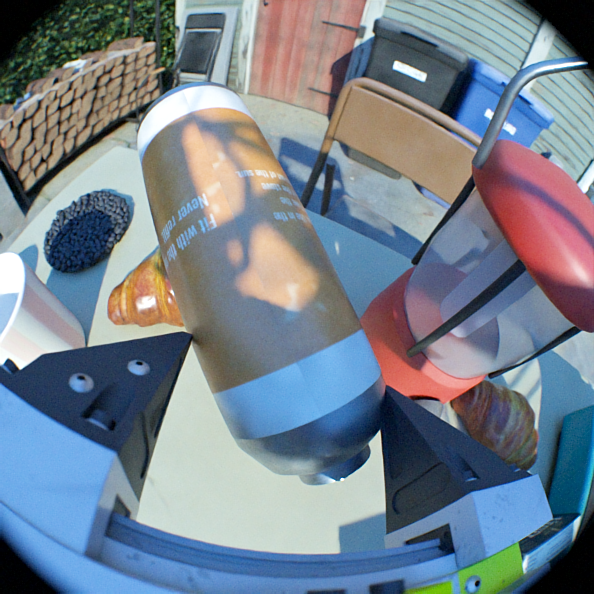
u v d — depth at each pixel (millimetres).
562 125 933
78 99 1037
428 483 64
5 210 921
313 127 1791
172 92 106
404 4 919
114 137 1524
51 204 277
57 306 166
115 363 62
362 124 468
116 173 316
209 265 91
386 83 1084
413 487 69
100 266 246
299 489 180
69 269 228
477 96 878
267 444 83
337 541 160
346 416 82
